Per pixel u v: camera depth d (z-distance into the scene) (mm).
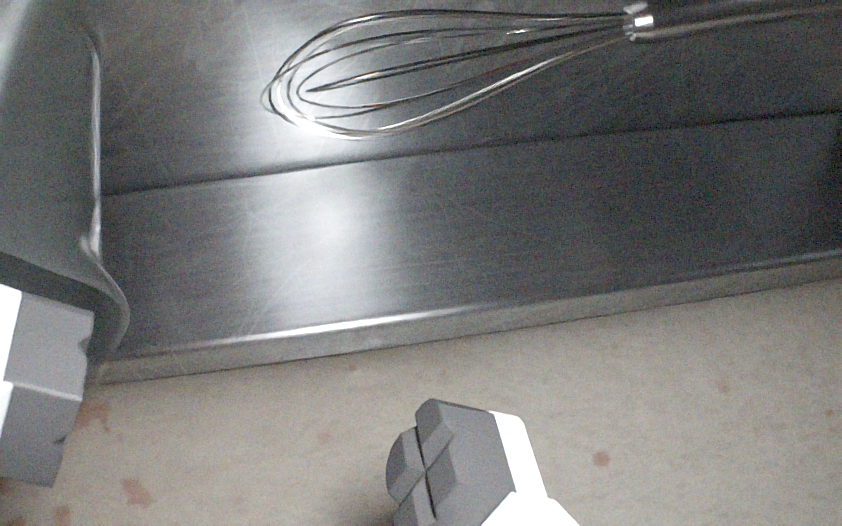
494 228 416
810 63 448
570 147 452
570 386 393
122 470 362
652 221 420
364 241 410
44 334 102
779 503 355
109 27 360
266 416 381
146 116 400
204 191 430
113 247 406
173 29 368
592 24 390
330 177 436
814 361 401
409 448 134
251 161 434
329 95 412
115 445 370
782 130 465
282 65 361
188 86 392
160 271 398
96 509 350
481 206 425
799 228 419
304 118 388
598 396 389
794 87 460
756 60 441
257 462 367
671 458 370
